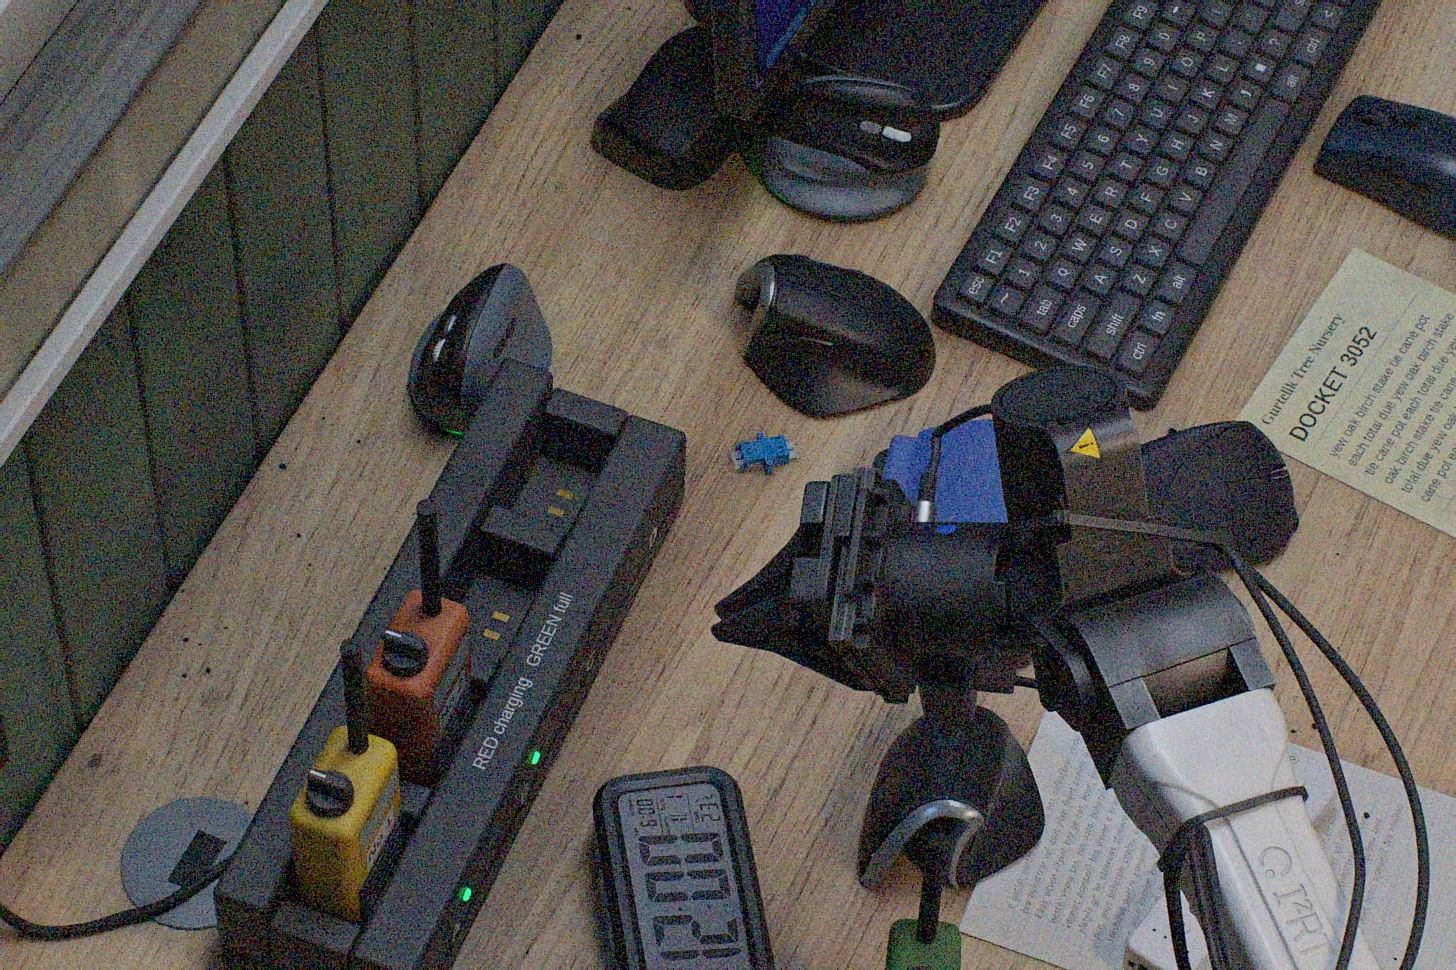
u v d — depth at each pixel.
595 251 2.303
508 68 2.373
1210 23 2.385
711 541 2.191
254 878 1.979
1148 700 1.653
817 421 2.239
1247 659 1.665
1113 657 1.662
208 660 2.140
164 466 2.093
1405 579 2.188
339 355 2.256
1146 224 2.297
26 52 1.882
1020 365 2.264
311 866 1.959
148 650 2.142
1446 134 2.312
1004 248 2.280
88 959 2.037
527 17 2.372
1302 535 2.203
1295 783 1.646
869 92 2.280
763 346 2.246
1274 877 1.620
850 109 2.285
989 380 2.258
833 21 2.391
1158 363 2.251
